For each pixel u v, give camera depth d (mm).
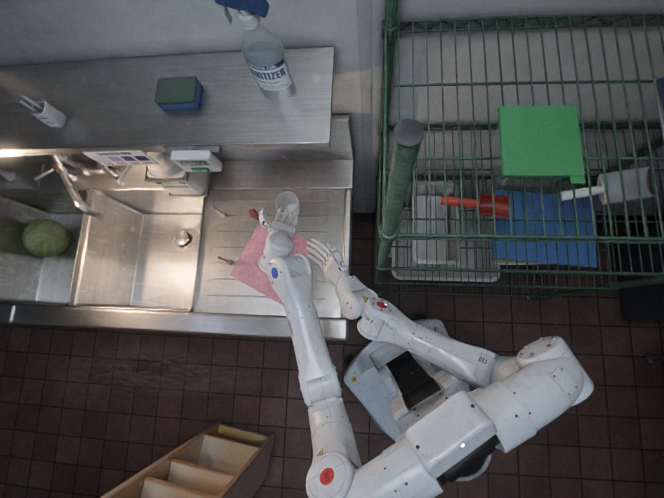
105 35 788
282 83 723
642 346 1888
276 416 2017
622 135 1110
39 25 762
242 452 1798
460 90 935
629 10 668
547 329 1957
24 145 833
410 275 1842
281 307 1243
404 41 778
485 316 2005
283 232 998
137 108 819
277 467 1963
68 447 2103
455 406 555
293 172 1323
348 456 663
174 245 1640
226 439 1824
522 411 578
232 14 724
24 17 740
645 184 951
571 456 1823
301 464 1953
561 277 2003
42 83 864
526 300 1999
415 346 924
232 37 785
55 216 1737
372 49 806
